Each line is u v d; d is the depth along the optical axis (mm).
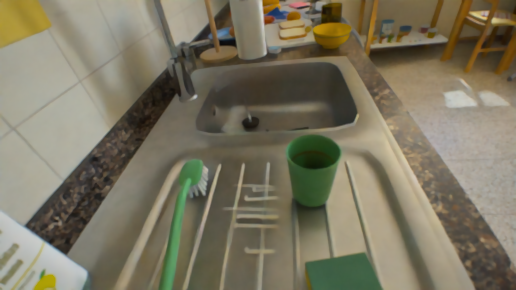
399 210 309
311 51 782
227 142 468
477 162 1422
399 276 257
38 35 360
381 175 360
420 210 302
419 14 2609
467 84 2077
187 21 923
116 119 526
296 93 773
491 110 1767
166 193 397
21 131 333
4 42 248
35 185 350
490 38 2304
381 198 335
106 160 469
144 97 603
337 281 228
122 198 393
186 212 366
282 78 746
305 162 354
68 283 252
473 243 265
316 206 333
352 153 407
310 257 288
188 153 461
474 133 1611
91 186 431
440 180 335
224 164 436
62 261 249
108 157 475
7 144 315
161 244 330
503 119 1673
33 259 218
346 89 570
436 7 2506
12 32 257
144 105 602
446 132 1658
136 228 344
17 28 264
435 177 340
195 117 558
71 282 256
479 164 1409
